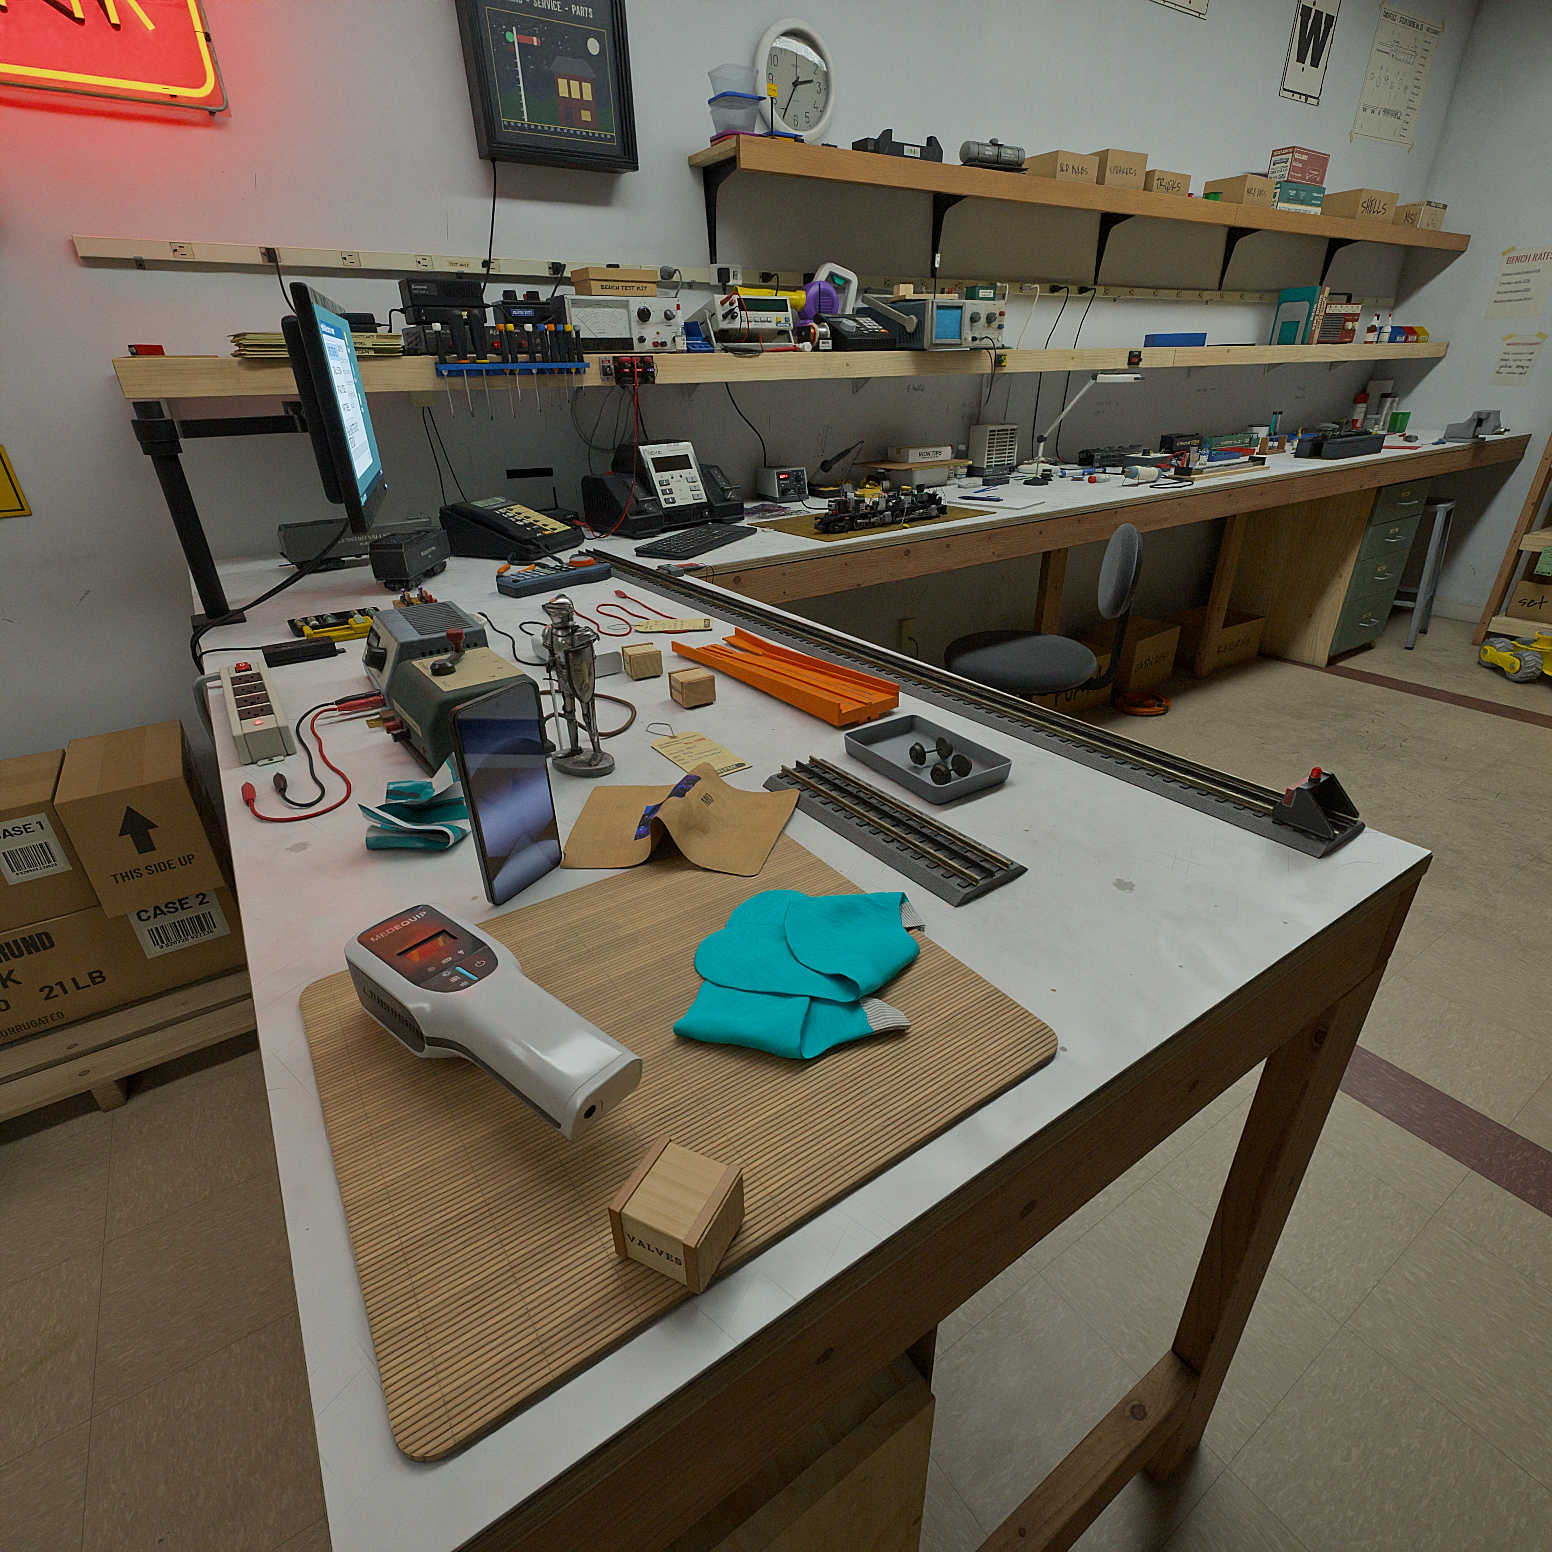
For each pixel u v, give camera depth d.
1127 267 3.101
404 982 0.460
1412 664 3.752
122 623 1.802
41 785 1.612
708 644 1.215
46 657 1.751
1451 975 1.880
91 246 1.558
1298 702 3.371
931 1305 0.439
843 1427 0.602
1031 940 0.579
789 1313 0.358
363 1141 0.433
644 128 2.022
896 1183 0.410
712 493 2.118
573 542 1.880
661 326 1.987
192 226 1.638
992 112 2.544
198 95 1.540
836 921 0.582
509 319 1.830
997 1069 0.468
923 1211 0.396
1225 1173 1.436
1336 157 3.555
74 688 1.796
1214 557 4.171
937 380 2.796
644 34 1.951
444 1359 0.337
